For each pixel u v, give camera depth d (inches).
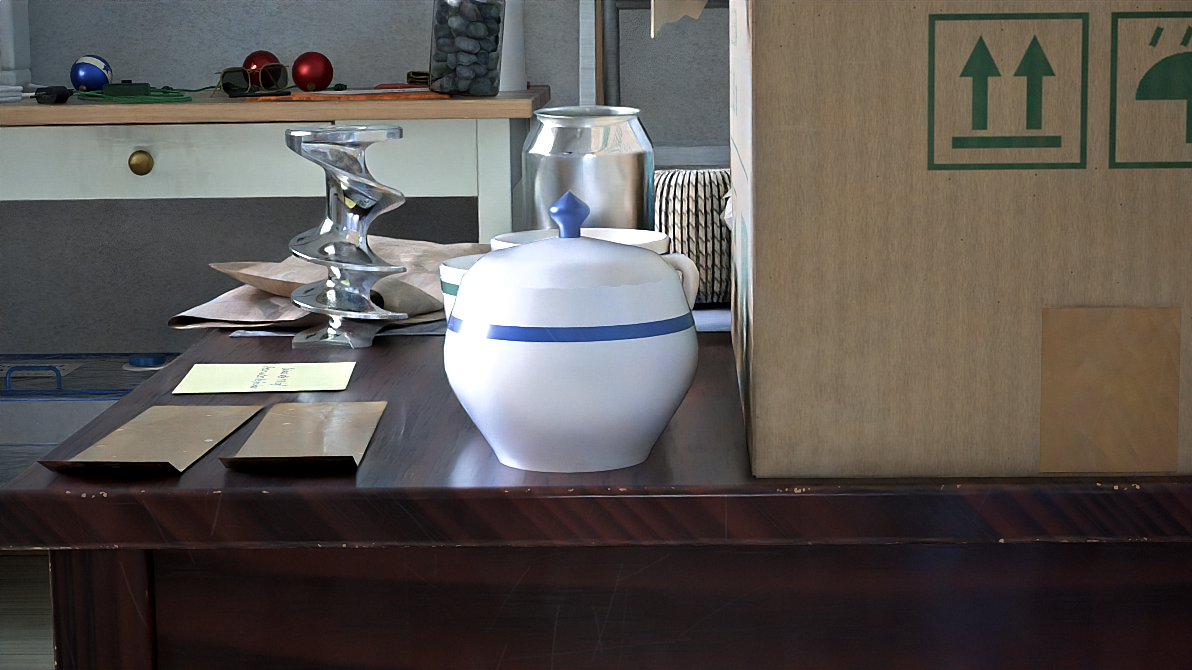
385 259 48.64
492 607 30.77
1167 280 29.42
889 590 30.59
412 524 29.77
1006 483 29.59
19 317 131.08
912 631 30.67
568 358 29.64
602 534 29.73
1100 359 29.59
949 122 29.25
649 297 30.17
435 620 30.82
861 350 29.74
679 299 30.77
